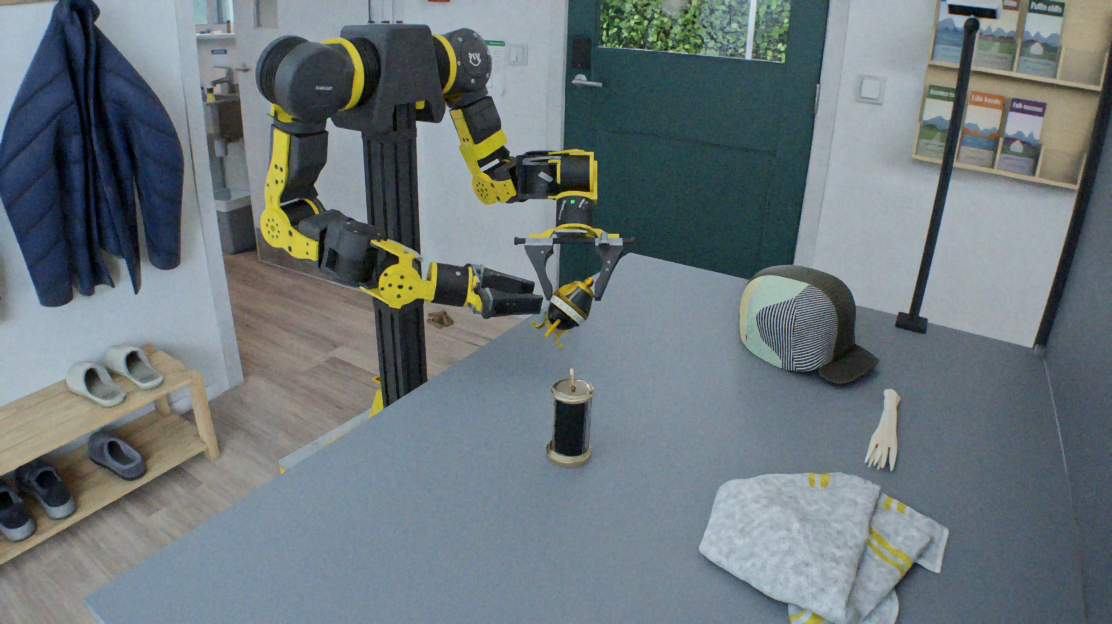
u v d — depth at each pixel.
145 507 1.712
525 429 0.904
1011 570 0.649
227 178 3.816
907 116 1.893
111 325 1.870
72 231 1.594
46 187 1.446
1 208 1.518
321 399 2.282
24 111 1.367
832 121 2.007
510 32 2.518
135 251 1.821
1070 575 0.633
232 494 1.797
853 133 1.996
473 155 1.156
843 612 0.565
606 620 0.611
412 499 0.764
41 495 1.535
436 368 2.513
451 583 0.648
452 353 2.625
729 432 0.906
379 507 0.748
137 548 1.567
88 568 1.481
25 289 1.618
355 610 0.608
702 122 2.246
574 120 2.500
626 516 0.749
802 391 1.008
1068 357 0.948
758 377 1.047
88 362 1.824
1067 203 1.717
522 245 2.817
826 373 1.021
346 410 2.227
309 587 0.630
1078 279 0.990
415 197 1.075
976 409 0.958
